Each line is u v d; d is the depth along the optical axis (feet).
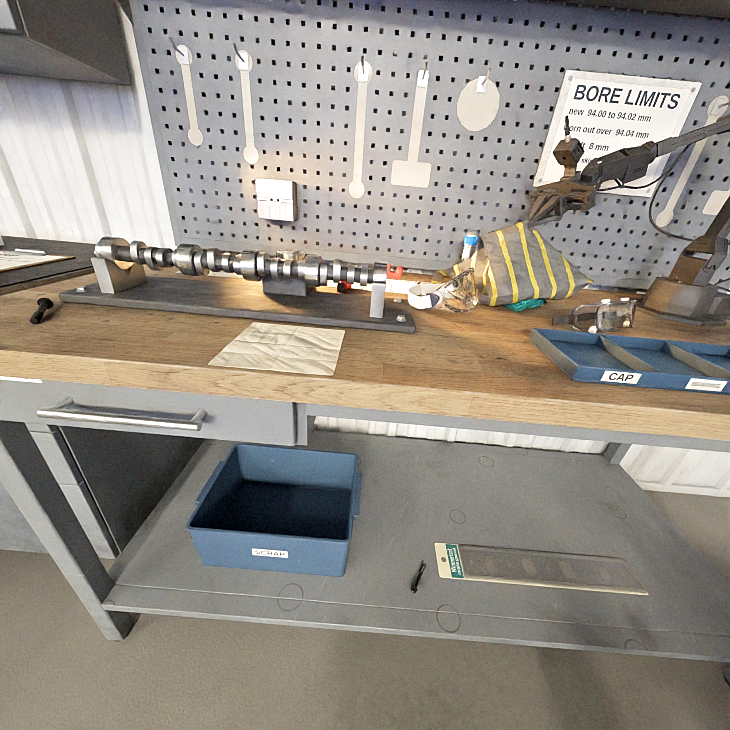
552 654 2.930
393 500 3.522
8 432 1.689
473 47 2.496
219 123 2.788
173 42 2.547
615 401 1.296
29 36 1.958
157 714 2.396
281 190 2.870
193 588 2.589
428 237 3.168
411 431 4.541
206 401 1.476
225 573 2.710
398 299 2.150
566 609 2.681
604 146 2.752
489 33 2.455
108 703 2.426
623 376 1.405
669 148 2.238
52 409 1.401
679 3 2.254
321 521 3.202
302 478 3.500
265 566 2.703
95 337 1.420
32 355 1.259
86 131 2.994
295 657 2.759
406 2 2.391
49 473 1.936
